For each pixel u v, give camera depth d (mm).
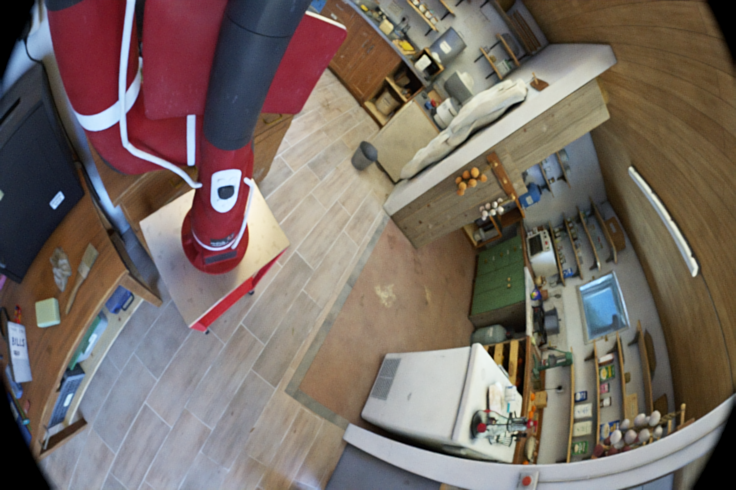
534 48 1711
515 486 412
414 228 2290
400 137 2196
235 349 1071
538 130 1251
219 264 516
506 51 2018
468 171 1702
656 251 888
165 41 116
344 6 1969
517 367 1803
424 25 2291
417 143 2156
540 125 1224
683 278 446
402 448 914
